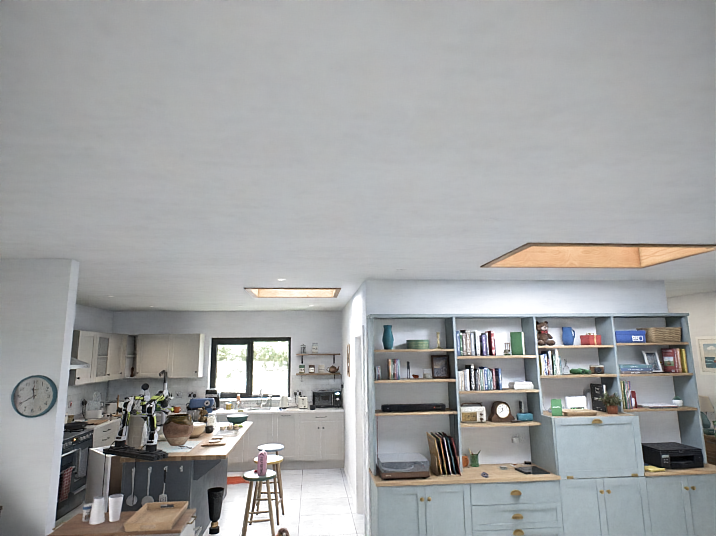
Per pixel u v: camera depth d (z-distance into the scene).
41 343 3.351
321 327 8.212
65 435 5.472
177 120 1.411
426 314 4.355
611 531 3.963
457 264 3.874
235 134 1.506
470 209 2.346
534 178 1.927
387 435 4.404
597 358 4.727
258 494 5.282
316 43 1.064
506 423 4.276
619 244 3.148
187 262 3.658
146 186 1.970
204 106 1.332
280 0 0.932
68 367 3.435
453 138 1.552
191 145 1.583
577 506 3.981
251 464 7.216
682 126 1.485
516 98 1.308
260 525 4.970
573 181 1.967
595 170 1.847
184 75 1.182
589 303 4.823
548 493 3.970
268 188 2.011
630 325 4.822
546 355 4.453
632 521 4.001
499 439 4.494
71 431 5.660
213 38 1.043
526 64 1.151
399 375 4.277
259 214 2.393
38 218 2.420
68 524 2.938
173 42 1.055
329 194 2.097
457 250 3.322
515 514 3.913
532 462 4.462
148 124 1.434
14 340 3.338
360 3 0.943
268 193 2.075
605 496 4.010
